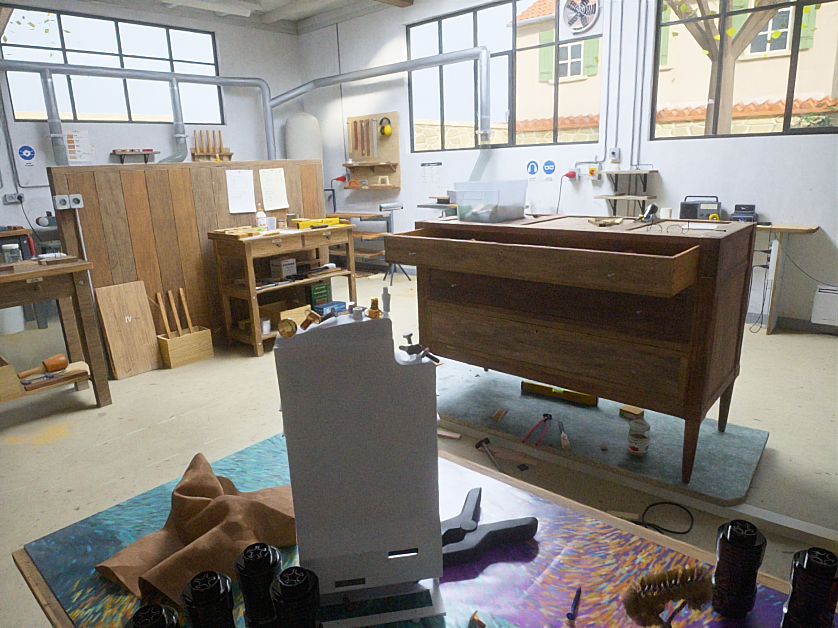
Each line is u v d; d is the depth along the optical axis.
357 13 5.917
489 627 0.618
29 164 4.828
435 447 0.593
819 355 3.362
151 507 0.865
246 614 0.598
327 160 6.845
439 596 0.650
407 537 0.612
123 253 3.396
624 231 1.935
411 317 4.561
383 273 6.496
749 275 2.136
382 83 5.963
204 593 0.537
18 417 2.881
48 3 4.727
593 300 2.036
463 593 0.670
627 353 1.994
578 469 2.208
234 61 6.127
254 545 0.603
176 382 3.311
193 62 5.844
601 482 2.125
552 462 2.280
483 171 5.365
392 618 0.620
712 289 1.746
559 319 2.145
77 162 5.119
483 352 2.439
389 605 0.656
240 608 0.657
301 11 5.871
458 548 0.715
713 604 0.627
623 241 2.120
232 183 3.873
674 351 1.874
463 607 0.648
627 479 2.080
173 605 0.663
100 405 2.971
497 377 3.032
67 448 2.531
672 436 2.312
